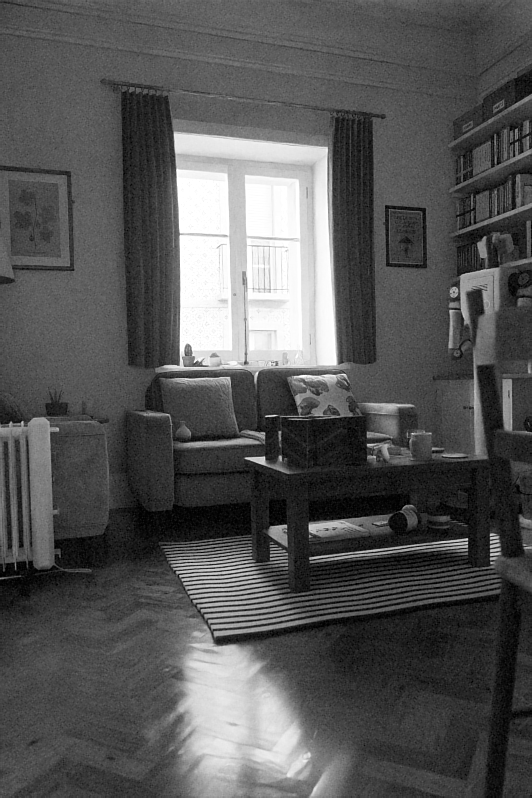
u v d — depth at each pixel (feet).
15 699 4.976
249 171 14.544
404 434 11.425
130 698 4.949
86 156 12.340
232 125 13.208
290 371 12.809
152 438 9.983
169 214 12.549
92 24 12.310
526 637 5.920
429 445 7.914
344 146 13.709
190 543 9.562
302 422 7.483
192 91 12.657
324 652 5.702
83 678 5.307
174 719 4.622
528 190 12.905
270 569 8.194
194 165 14.132
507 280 11.149
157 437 10.010
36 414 12.171
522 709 3.410
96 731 4.486
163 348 12.638
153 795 3.771
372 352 13.986
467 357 15.278
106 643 6.019
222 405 11.586
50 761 4.139
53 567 8.604
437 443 14.983
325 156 14.302
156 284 12.465
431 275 14.896
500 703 3.344
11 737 4.434
